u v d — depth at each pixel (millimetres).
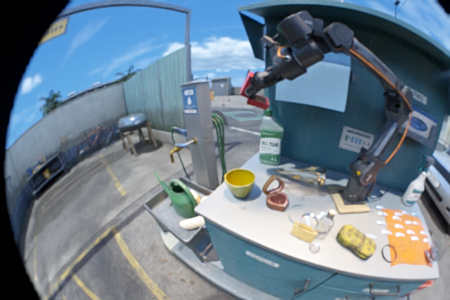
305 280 371
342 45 184
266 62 535
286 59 227
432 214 1145
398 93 218
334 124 541
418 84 240
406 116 242
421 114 256
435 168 1164
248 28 364
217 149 2986
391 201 436
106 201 1460
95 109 2797
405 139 385
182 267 981
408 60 217
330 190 497
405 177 443
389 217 366
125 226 1207
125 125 2358
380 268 225
